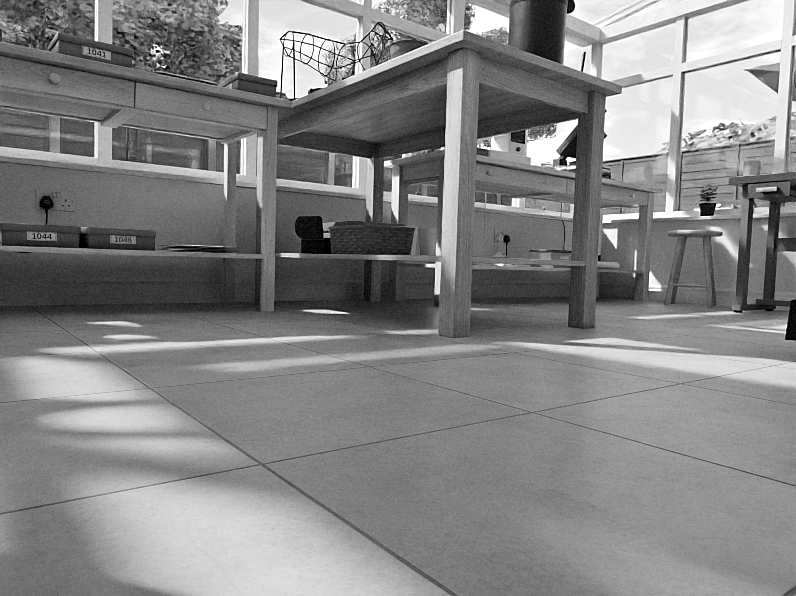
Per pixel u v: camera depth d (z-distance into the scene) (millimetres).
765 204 7625
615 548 489
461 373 1248
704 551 488
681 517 554
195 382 1078
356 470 653
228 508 543
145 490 578
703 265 4093
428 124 2801
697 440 808
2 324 1820
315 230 2704
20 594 396
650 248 4285
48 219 2510
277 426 813
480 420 878
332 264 3356
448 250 1846
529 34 2062
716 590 429
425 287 3754
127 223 2697
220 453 694
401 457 701
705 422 905
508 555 472
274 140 2500
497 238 4105
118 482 596
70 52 2026
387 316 2484
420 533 506
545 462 699
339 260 3382
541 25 2051
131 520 512
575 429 845
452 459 699
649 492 614
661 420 909
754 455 749
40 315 2106
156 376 1120
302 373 1194
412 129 2917
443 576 437
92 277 2620
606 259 4693
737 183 3343
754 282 3836
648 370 1356
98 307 2481
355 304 3101
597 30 4822
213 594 404
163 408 889
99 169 2586
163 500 556
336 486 605
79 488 578
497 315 2700
